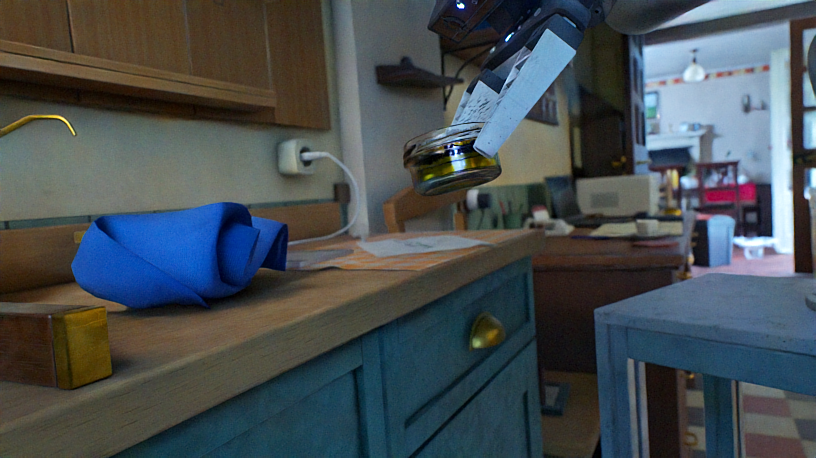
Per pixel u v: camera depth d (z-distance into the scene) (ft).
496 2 1.267
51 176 2.287
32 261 2.176
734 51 25.528
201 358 1.062
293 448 1.441
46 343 0.904
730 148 29.799
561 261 5.109
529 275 3.279
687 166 30.160
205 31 2.944
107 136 2.502
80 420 0.860
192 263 1.385
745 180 23.138
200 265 1.381
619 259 4.882
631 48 10.120
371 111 4.149
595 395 4.363
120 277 1.350
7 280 2.100
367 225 4.062
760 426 7.080
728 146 29.831
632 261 4.836
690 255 9.191
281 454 1.401
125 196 2.568
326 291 1.645
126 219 1.439
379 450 1.757
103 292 1.374
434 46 5.161
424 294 1.895
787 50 19.880
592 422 3.887
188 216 1.439
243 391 1.158
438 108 5.199
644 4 1.542
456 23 1.398
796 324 1.866
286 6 3.522
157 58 2.682
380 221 4.215
